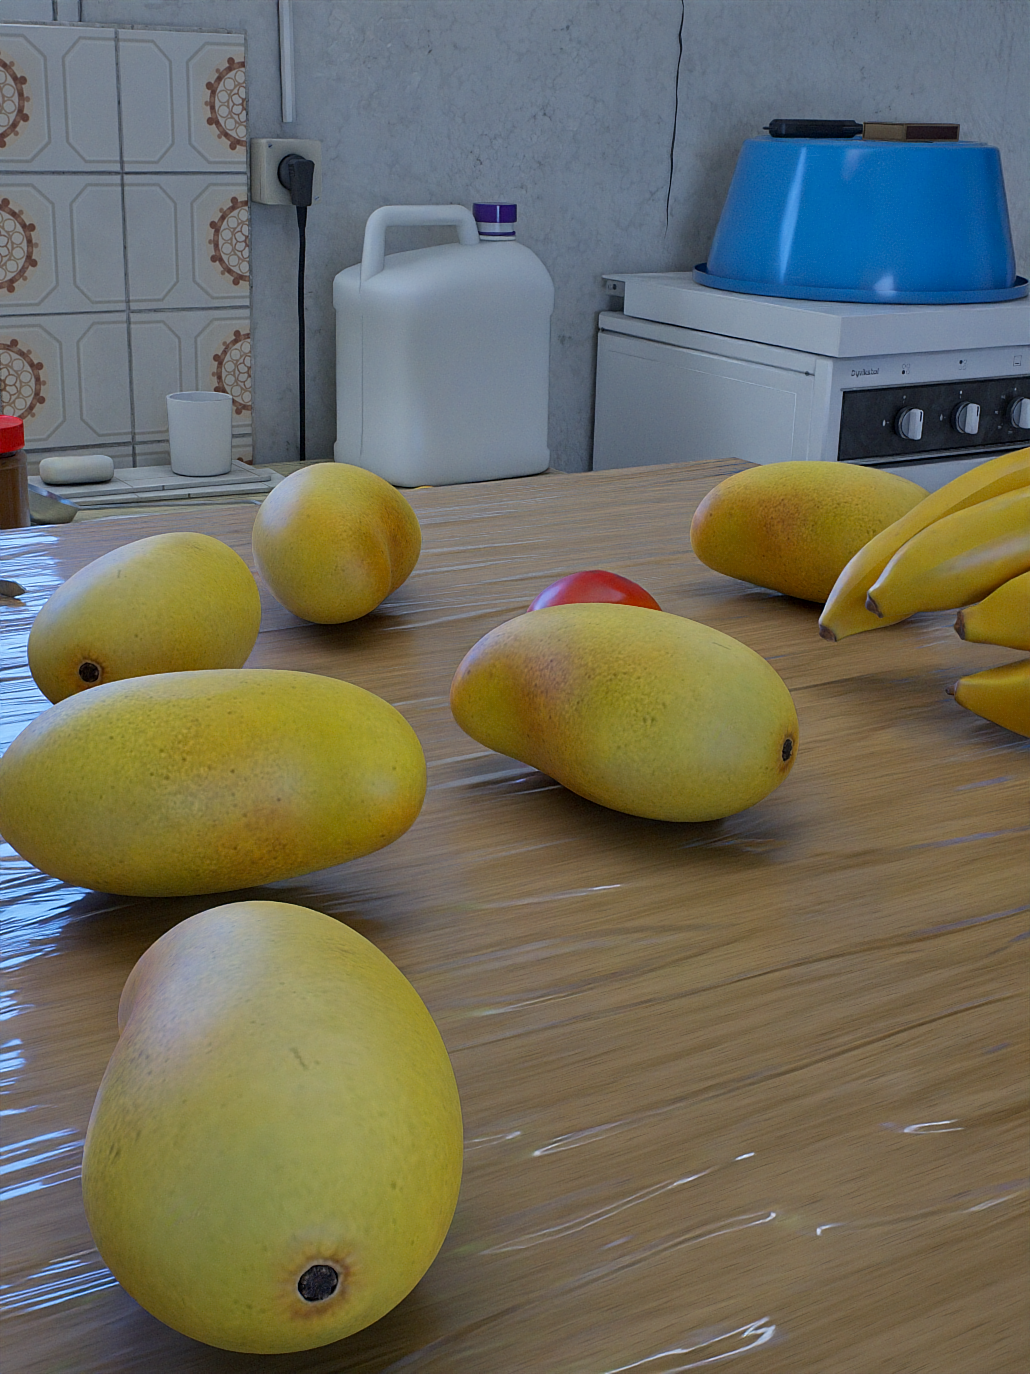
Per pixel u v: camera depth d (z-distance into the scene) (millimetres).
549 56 2316
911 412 2118
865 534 789
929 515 700
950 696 707
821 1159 398
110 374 2121
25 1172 385
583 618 582
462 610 804
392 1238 309
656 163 2445
